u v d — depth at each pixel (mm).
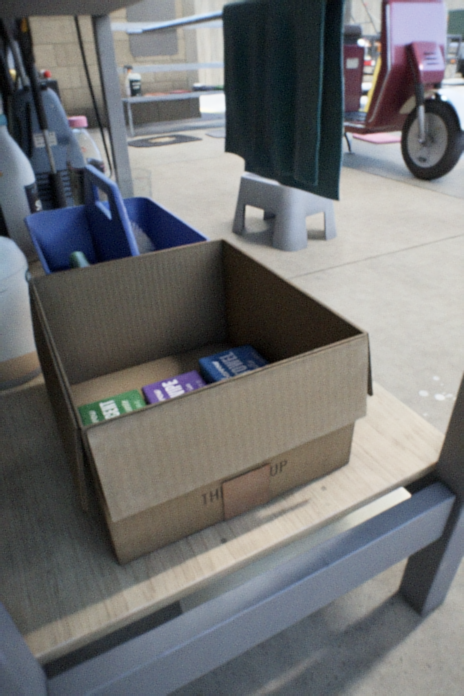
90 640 357
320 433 411
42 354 467
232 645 396
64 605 370
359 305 1310
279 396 376
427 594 559
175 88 5091
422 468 481
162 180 2696
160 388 556
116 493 336
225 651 395
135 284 591
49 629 354
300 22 681
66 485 477
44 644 344
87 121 4848
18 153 943
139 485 342
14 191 924
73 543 419
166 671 365
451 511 483
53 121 1524
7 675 262
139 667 344
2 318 570
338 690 520
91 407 530
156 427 333
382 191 2339
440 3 2309
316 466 461
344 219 1970
